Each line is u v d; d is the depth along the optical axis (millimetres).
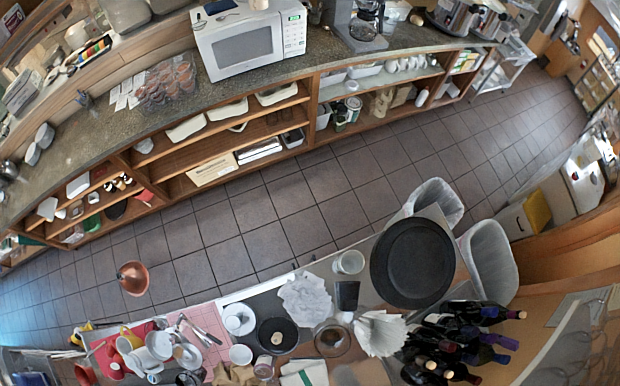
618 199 460
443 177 2013
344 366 725
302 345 759
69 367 1227
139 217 1745
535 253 1221
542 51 2709
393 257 856
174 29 1051
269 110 1380
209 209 1913
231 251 1796
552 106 2527
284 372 711
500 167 2060
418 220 901
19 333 1187
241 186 1982
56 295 1527
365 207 1920
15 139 846
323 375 697
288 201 1938
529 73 2783
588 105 2480
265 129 1619
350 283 768
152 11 932
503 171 2044
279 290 814
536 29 1976
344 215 1898
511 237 1565
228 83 1097
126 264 1607
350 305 756
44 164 963
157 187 1596
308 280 828
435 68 1664
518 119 2328
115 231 1824
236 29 870
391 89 1839
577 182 1071
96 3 1992
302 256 1787
